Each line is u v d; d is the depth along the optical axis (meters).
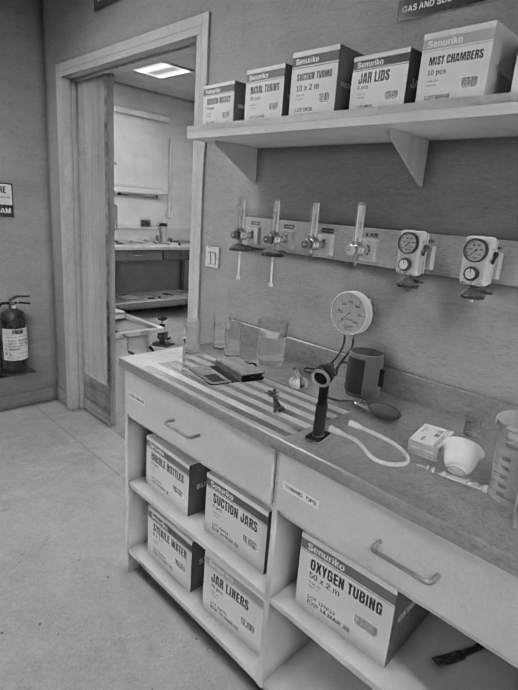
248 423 1.251
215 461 1.387
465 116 1.021
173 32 2.032
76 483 2.492
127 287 6.375
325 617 1.246
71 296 3.134
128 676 1.503
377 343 1.552
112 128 2.694
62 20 2.706
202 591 1.713
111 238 2.843
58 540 2.072
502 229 1.244
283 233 1.727
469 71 1.050
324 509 1.115
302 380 1.506
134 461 1.814
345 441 1.187
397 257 1.442
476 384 1.345
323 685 1.404
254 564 1.425
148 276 6.556
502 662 1.178
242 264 1.945
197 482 1.633
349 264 1.586
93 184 2.861
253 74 1.487
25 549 2.005
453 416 1.391
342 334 1.644
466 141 1.277
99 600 1.779
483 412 1.328
